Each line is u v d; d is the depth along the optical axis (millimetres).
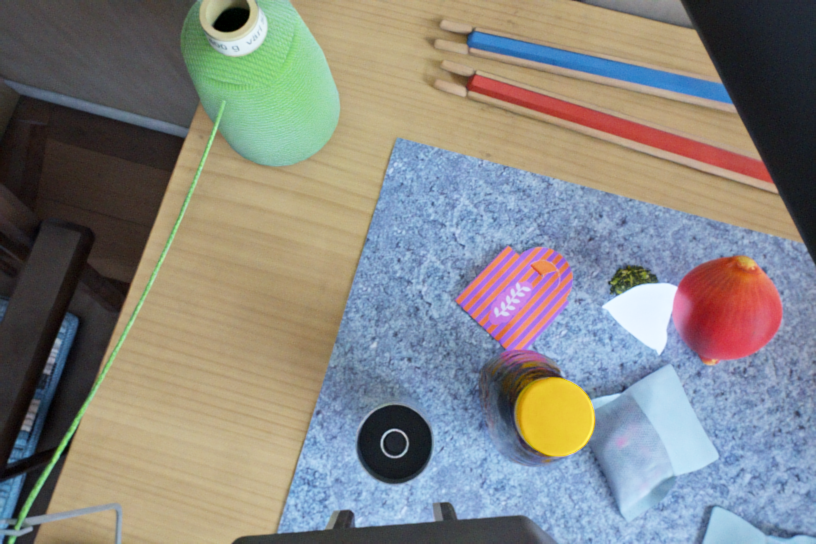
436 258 475
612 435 430
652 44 510
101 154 1280
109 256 1236
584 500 439
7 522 288
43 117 1298
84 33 899
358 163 492
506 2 519
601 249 475
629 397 443
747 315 392
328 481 443
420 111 500
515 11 518
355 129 498
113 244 1241
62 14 854
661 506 438
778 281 469
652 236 477
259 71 374
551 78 505
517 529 171
